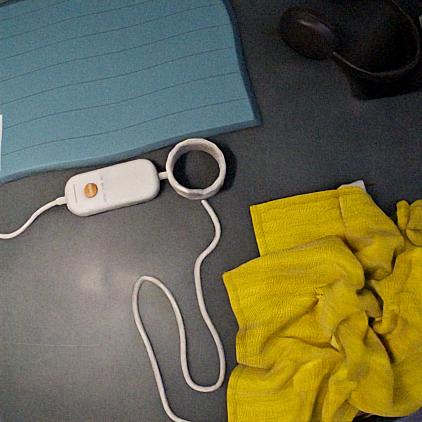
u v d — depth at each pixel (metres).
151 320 0.479
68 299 0.483
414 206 0.485
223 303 0.483
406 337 0.414
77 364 0.469
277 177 0.509
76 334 0.475
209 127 0.514
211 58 0.532
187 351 0.473
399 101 0.529
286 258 0.449
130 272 0.489
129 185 0.485
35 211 0.502
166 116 0.517
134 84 0.527
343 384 0.431
